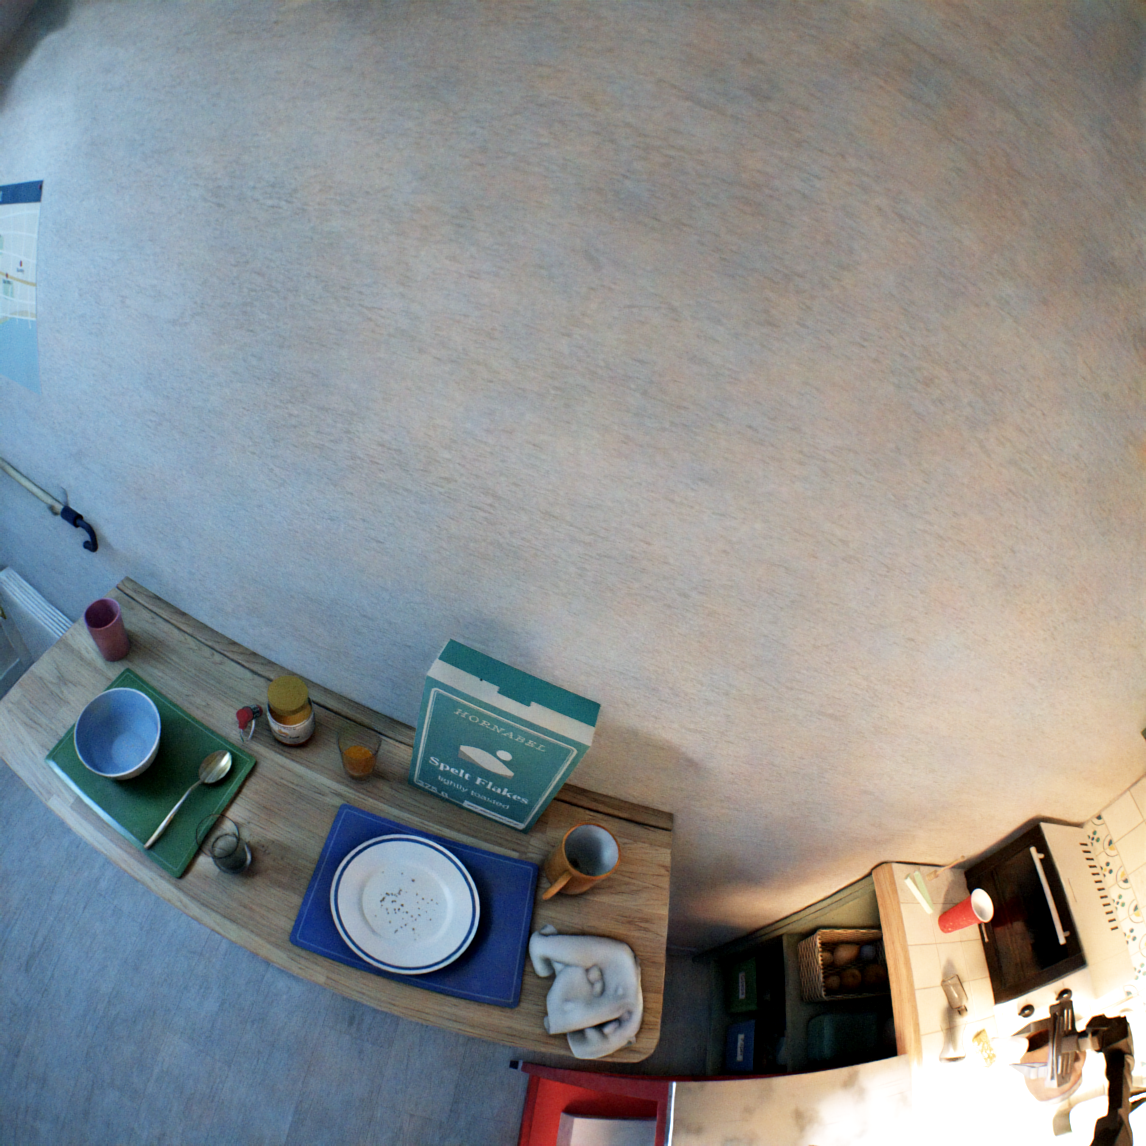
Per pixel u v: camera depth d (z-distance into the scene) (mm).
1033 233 268
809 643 545
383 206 335
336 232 348
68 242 317
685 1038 1087
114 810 388
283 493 513
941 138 245
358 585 576
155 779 453
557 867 579
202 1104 439
